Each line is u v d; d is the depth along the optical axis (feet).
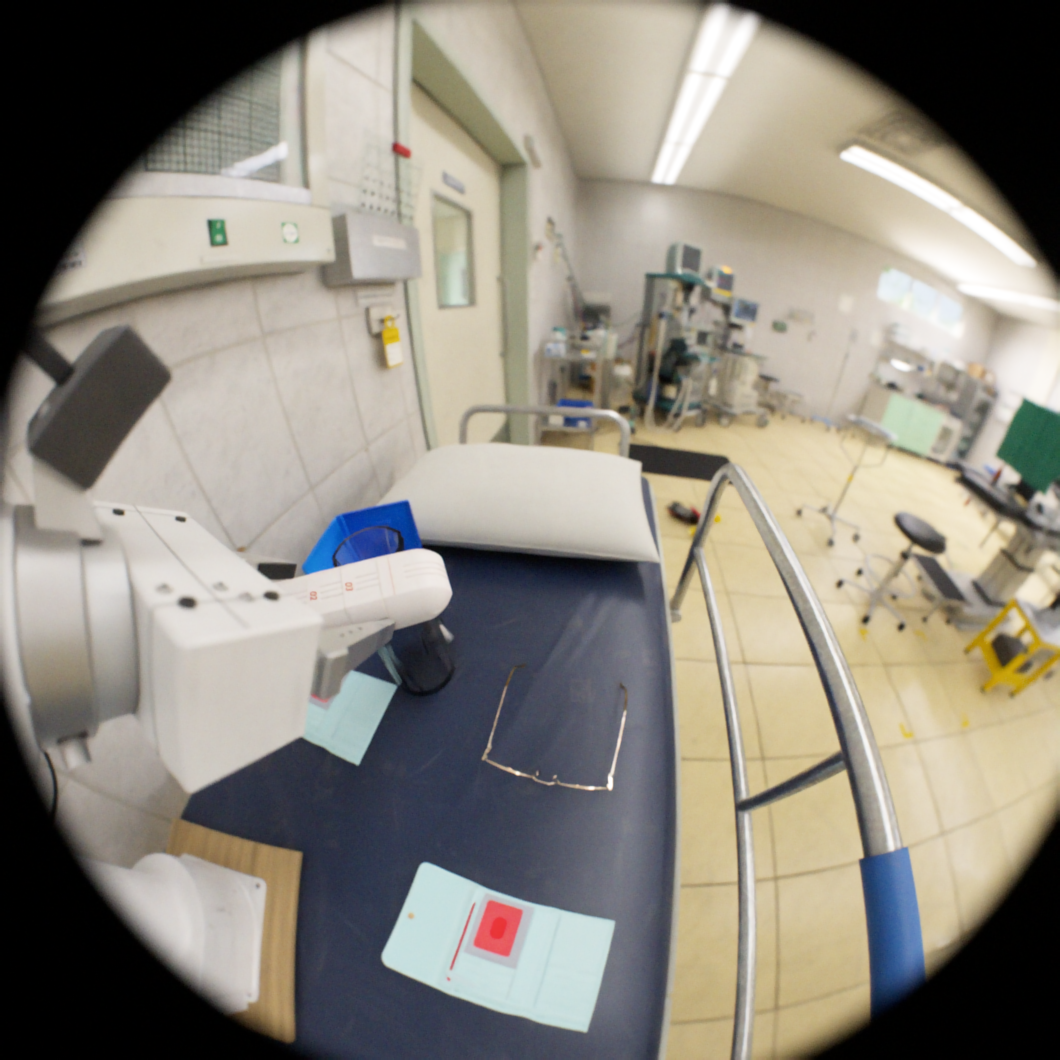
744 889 0.574
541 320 7.690
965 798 2.013
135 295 0.516
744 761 0.864
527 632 1.494
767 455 9.898
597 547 1.668
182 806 0.838
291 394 1.548
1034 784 1.577
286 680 0.304
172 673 0.174
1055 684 2.554
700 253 8.201
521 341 6.637
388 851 0.779
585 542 1.671
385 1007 0.389
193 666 0.186
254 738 0.263
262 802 0.799
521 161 4.062
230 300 0.975
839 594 5.132
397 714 1.164
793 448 10.707
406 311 2.452
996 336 7.763
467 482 1.846
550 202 6.430
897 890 0.212
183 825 0.606
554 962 0.550
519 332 6.512
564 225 8.712
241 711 0.243
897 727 3.095
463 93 1.933
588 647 1.438
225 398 1.132
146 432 0.776
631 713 1.201
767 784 2.916
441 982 0.476
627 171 8.606
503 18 1.480
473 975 0.506
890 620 4.571
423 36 0.939
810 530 6.678
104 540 0.176
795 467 9.385
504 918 0.650
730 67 2.262
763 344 13.038
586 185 9.900
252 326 1.153
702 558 1.604
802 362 13.041
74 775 0.387
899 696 3.444
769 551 0.886
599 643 1.453
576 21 1.806
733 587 5.325
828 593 5.162
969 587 4.625
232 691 0.230
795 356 12.962
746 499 1.075
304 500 1.817
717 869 2.302
